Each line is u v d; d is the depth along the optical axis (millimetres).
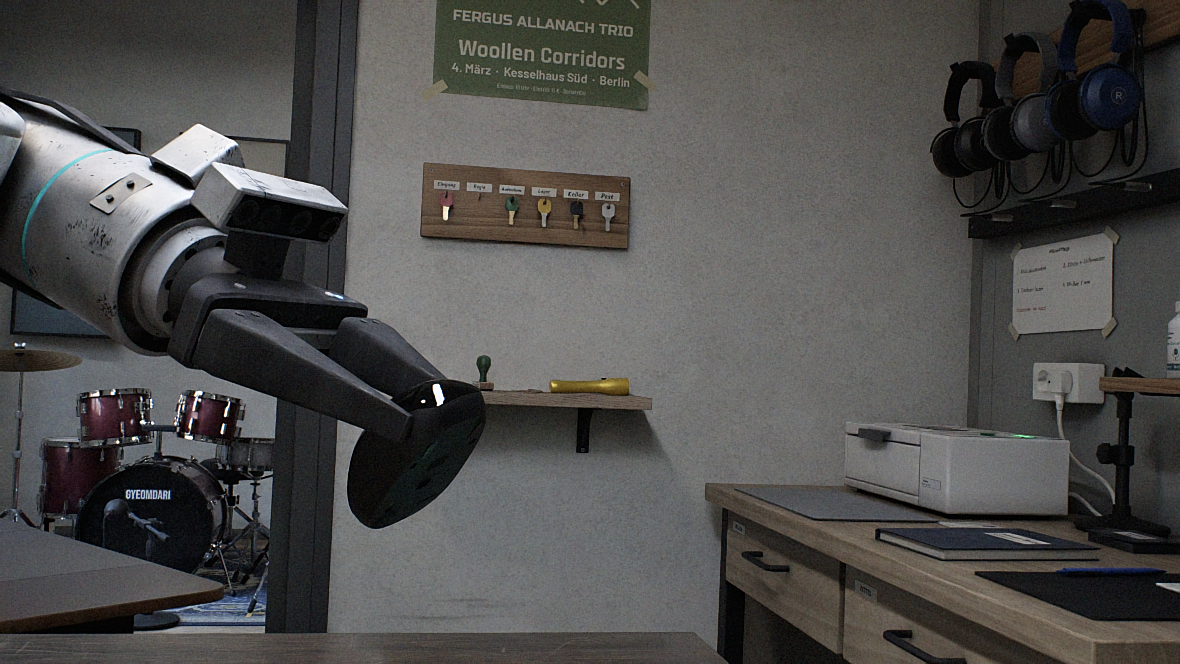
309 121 2306
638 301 2187
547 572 2140
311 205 598
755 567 1902
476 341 2128
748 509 1866
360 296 2091
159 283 585
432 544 2103
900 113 2298
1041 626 1025
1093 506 1856
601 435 2167
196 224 606
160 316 594
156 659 1282
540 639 1450
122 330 593
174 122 6577
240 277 577
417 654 1351
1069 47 1812
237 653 1322
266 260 593
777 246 2242
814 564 1643
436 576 2102
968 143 2047
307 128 2305
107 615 1592
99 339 6470
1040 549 1359
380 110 2107
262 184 572
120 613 1606
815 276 2255
